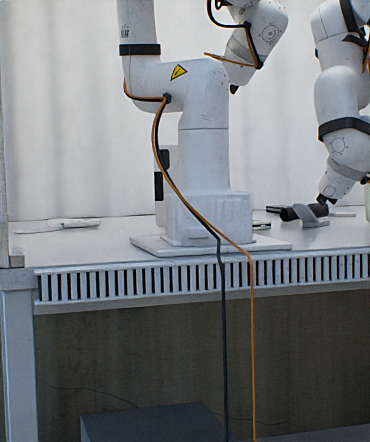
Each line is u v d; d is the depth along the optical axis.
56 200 1.753
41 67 1.718
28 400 0.959
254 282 0.990
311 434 1.875
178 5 1.780
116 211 1.765
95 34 1.733
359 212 1.704
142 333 1.869
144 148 1.807
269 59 1.850
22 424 0.960
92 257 1.017
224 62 1.282
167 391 1.900
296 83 1.897
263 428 1.987
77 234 1.350
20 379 0.955
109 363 1.850
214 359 1.931
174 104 1.099
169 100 1.088
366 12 1.143
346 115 1.210
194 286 0.968
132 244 1.164
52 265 0.947
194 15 1.799
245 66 1.281
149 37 1.133
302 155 1.910
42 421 1.812
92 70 1.743
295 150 1.915
